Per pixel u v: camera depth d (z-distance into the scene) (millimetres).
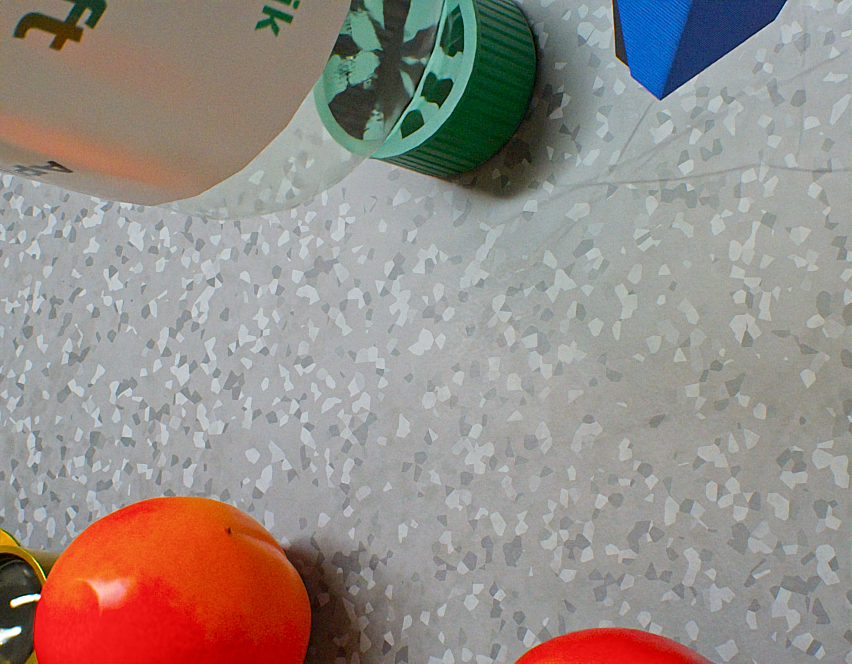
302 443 351
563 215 323
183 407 371
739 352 299
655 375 308
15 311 405
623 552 307
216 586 316
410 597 331
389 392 341
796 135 299
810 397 291
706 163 308
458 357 333
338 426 347
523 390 323
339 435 346
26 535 393
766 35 305
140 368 380
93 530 325
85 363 390
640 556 305
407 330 340
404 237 344
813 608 286
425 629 328
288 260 360
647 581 303
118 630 313
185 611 314
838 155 294
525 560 318
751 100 305
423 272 340
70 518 386
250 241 367
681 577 300
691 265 307
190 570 316
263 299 362
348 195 353
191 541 319
